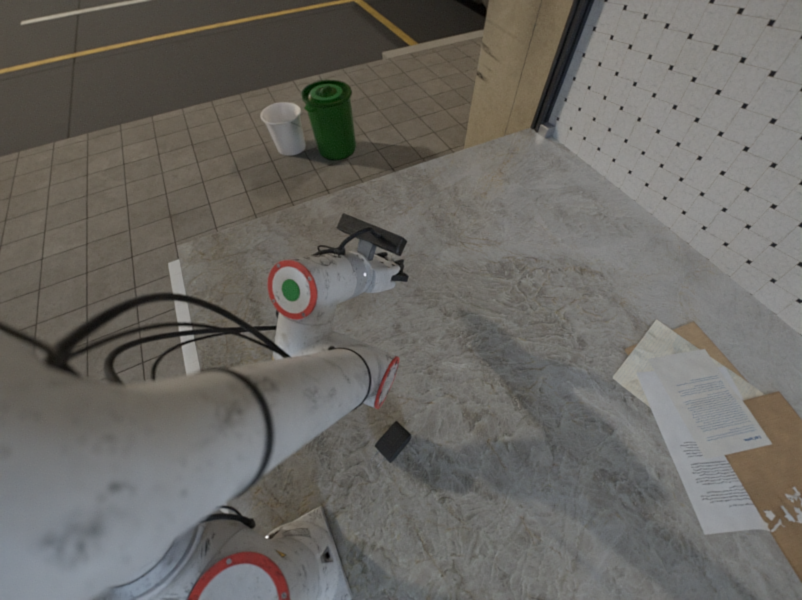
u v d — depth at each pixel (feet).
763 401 2.175
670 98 2.626
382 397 1.494
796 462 1.980
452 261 2.840
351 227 1.818
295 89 9.500
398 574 1.730
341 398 0.974
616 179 3.327
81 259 6.182
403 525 1.845
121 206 6.943
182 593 1.131
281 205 6.937
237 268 2.803
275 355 1.529
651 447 2.055
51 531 0.295
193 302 0.960
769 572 1.718
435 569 1.741
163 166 7.649
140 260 6.165
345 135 7.276
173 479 0.410
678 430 2.095
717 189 2.588
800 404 2.189
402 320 2.537
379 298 2.643
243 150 7.957
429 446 2.064
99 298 5.717
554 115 3.681
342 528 1.838
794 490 1.899
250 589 1.133
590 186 3.356
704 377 2.272
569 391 2.245
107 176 7.471
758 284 2.589
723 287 2.698
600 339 2.451
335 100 6.658
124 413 0.394
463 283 2.719
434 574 1.730
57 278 5.948
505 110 4.981
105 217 6.771
